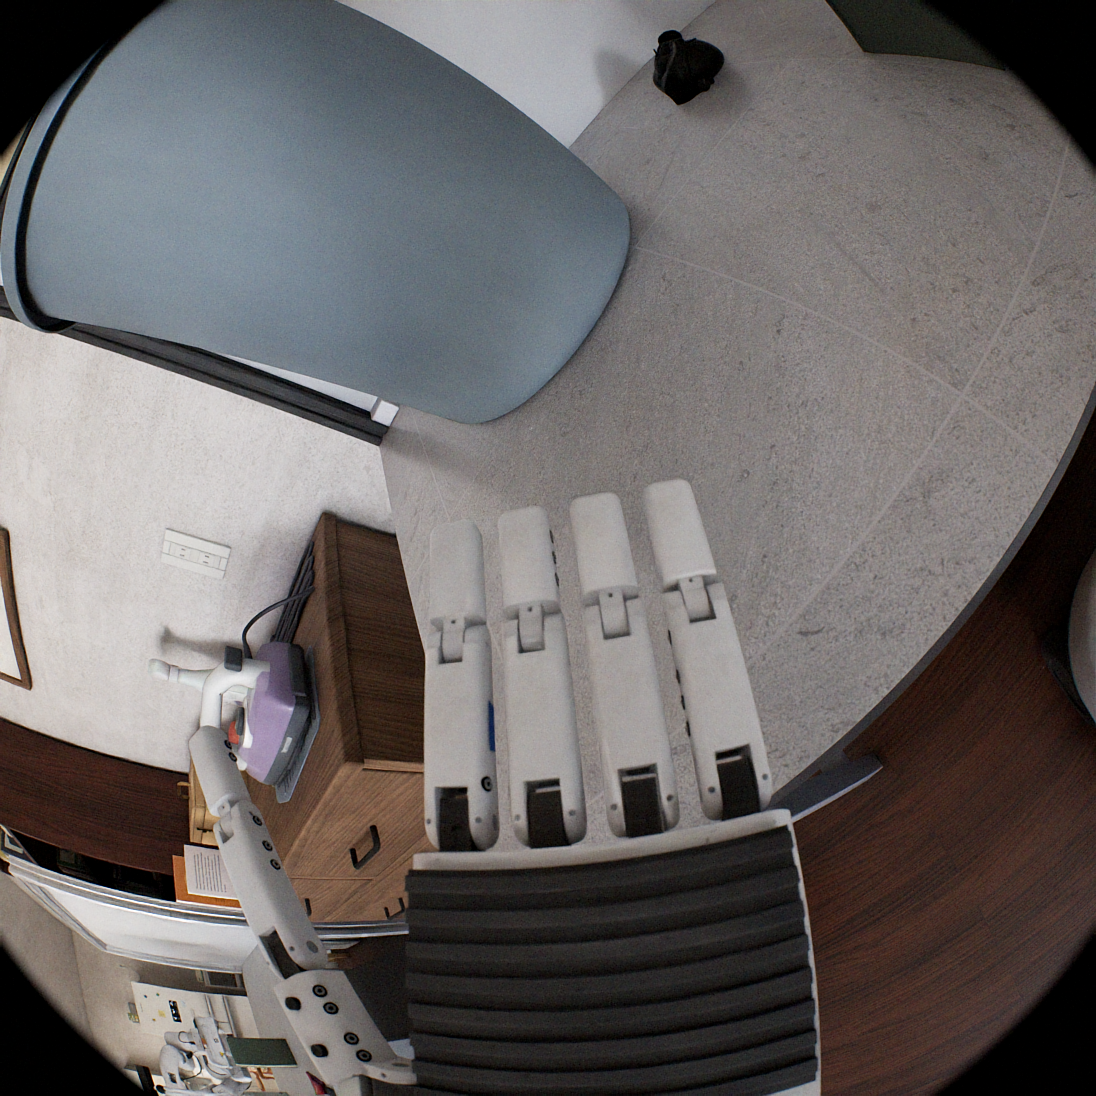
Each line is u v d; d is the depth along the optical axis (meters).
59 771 0.699
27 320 0.156
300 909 0.096
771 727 0.166
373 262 0.226
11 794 0.528
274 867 0.102
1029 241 0.097
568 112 0.435
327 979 0.076
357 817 0.530
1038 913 0.307
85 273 0.154
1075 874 0.281
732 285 0.232
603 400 0.292
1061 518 0.504
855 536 0.159
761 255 0.219
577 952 0.066
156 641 0.740
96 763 0.808
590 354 0.315
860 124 0.168
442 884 0.078
